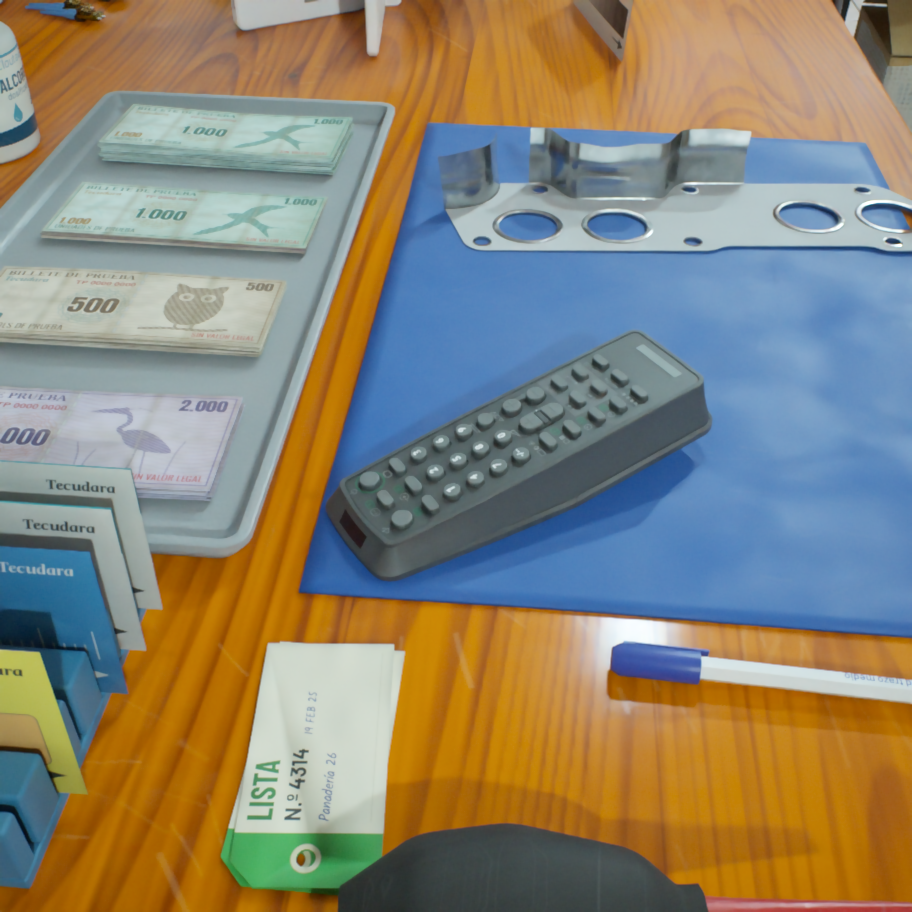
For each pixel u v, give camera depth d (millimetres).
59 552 310
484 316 534
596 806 324
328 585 391
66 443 441
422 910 248
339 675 358
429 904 248
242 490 431
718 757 337
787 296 552
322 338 521
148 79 785
